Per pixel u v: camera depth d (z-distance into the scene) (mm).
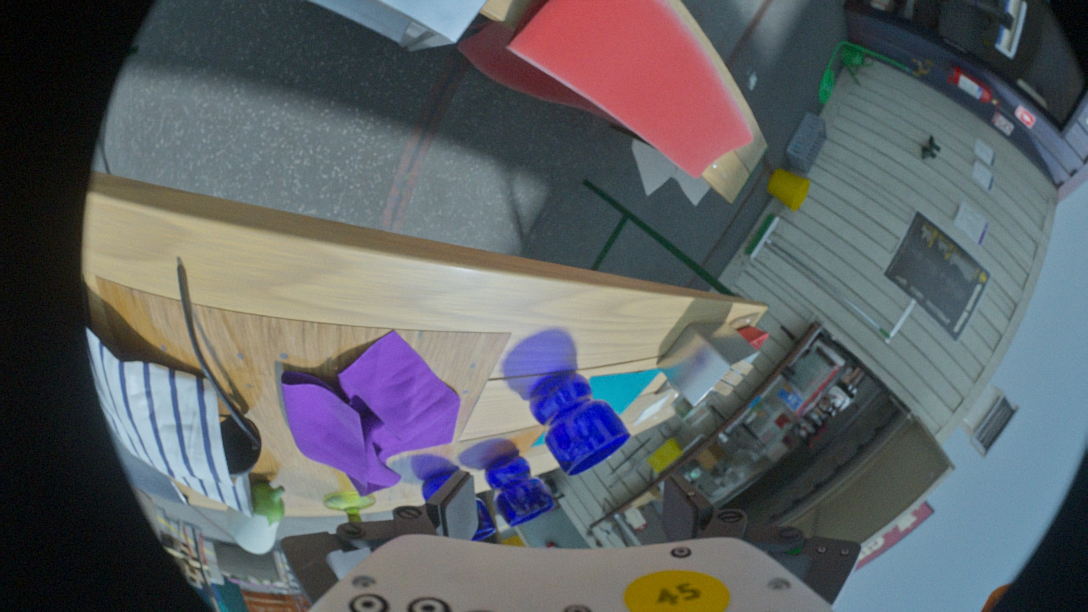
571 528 4440
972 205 1150
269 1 233
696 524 83
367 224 774
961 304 1195
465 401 273
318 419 152
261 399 125
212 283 78
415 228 887
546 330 282
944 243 1341
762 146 898
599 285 290
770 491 3450
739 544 53
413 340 196
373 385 177
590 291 286
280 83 391
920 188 1505
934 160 1399
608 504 2966
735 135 630
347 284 144
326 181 623
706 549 54
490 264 211
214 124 289
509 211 1072
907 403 1381
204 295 74
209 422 70
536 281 238
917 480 783
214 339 85
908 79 1470
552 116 945
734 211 2075
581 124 1025
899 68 1499
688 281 2272
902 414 1553
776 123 1752
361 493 188
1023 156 671
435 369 225
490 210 1023
